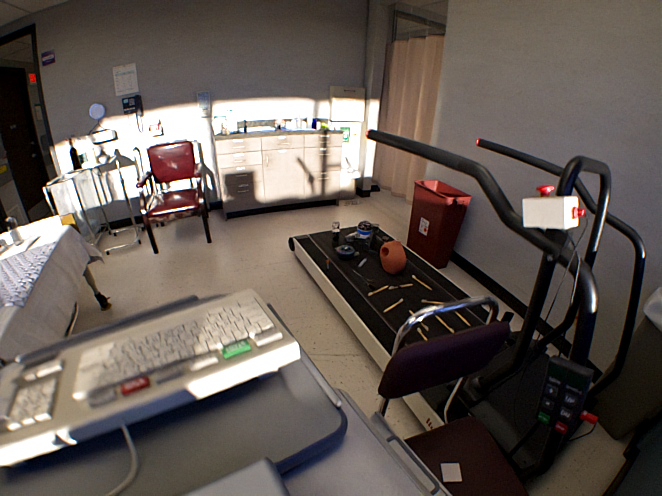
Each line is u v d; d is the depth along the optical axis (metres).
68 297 1.127
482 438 0.704
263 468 0.225
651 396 0.830
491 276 2.040
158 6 1.705
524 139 1.483
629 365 0.949
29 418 0.228
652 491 0.481
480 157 1.856
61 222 1.335
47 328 0.892
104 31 1.628
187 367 0.329
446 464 0.642
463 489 0.587
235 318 0.406
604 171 0.649
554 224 0.503
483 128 1.747
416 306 1.627
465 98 1.794
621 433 0.981
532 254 1.661
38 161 3.084
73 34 1.491
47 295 0.971
